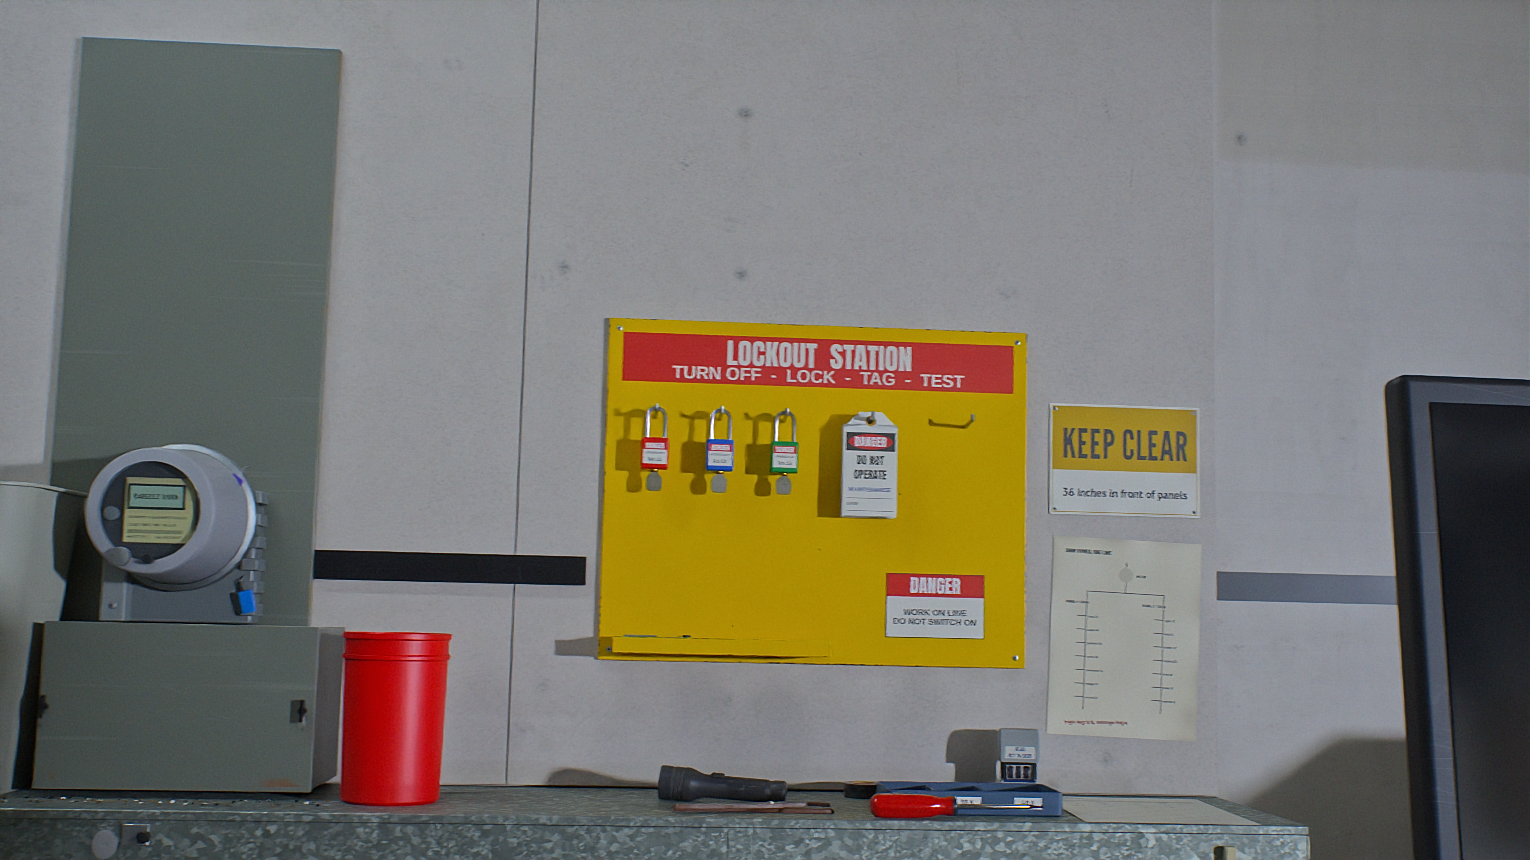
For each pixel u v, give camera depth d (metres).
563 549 2.273
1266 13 2.466
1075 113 2.403
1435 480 0.743
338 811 1.922
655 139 2.347
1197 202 2.403
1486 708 0.724
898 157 2.374
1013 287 2.366
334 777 2.214
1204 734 2.317
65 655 2.016
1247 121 2.444
